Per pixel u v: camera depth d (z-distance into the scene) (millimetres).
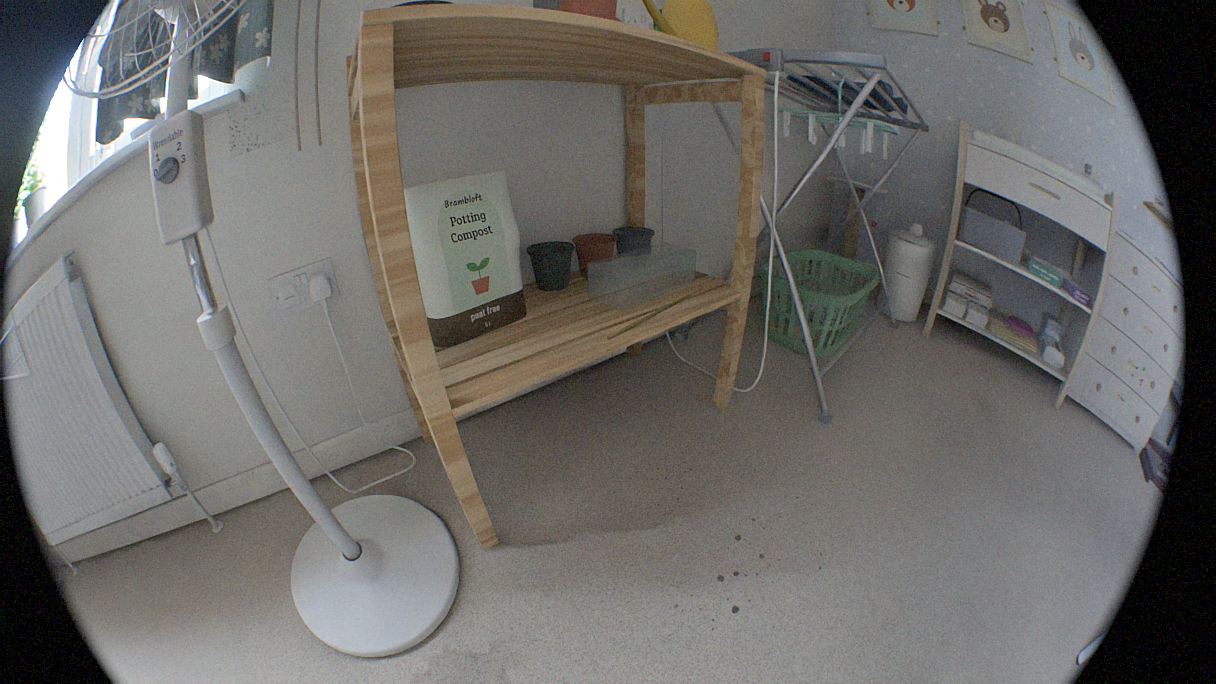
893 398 928
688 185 1130
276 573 481
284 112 442
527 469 807
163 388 425
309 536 562
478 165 738
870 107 954
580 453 849
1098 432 441
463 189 568
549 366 567
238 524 553
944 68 946
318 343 665
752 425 899
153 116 219
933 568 441
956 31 746
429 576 534
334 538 464
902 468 693
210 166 382
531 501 729
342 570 493
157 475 378
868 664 331
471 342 637
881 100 802
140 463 338
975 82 830
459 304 606
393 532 601
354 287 678
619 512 702
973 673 193
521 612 512
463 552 613
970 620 297
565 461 828
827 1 1211
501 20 309
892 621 384
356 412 773
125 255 291
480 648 445
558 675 412
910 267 1259
